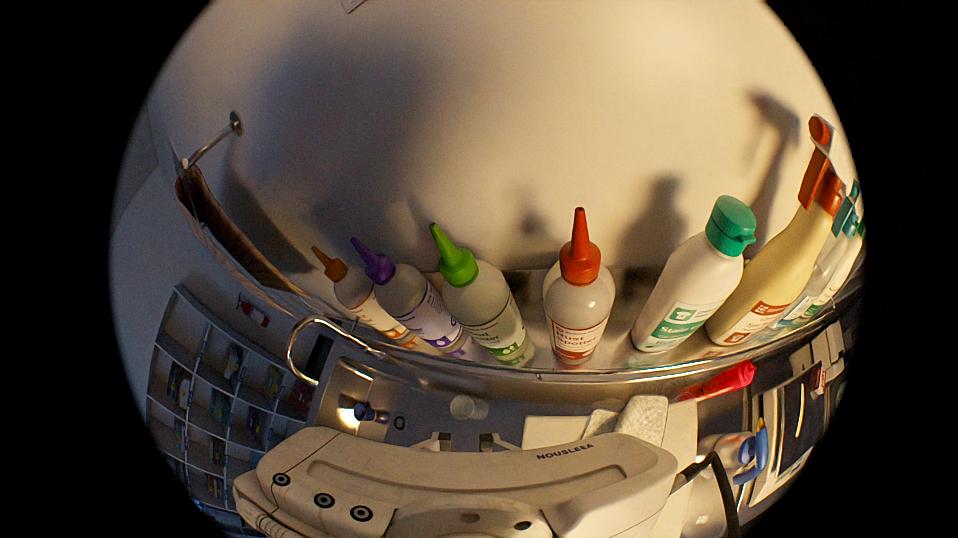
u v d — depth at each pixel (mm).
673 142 100
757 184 81
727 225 71
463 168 161
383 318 272
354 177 183
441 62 97
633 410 345
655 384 375
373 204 209
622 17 51
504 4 63
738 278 83
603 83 89
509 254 231
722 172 95
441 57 95
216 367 715
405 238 244
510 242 216
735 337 127
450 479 64
